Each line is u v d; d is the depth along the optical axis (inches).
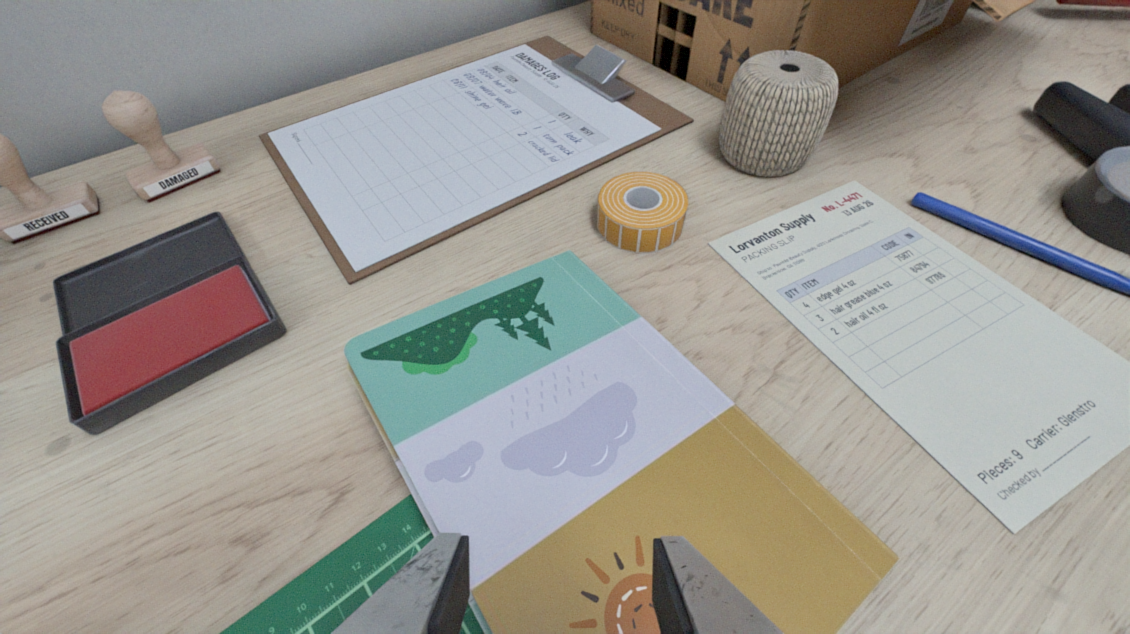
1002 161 15.50
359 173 16.10
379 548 8.98
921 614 8.14
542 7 24.31
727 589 4.06
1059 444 9.78
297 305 12.87
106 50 16.51
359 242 14.03
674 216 13.10
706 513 8.38
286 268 13.73
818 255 13.21
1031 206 14.16
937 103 17.71
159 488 9.96
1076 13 21.81
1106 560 8.53
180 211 15.49
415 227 14.34
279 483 9.93
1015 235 12.96
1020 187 14.70
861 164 15.67
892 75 19.06
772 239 13.66
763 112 13.81
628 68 20.21
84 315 12.77
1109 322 11.59
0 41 15.06
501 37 22.49
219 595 8.71
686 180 15.50
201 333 11.70
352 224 14.53
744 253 13.36
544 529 8.01
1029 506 9.08
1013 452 9.71
